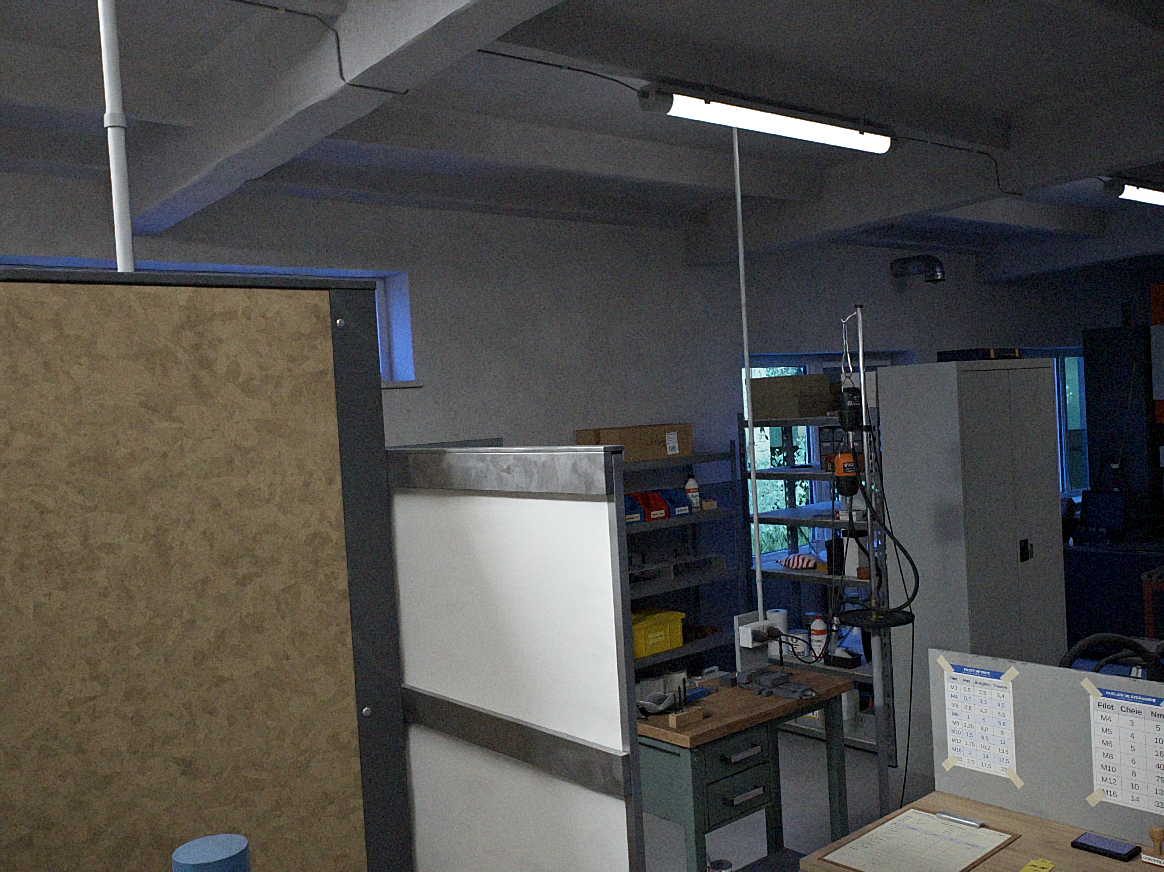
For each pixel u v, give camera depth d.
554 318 5.382
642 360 5.770
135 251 4.070
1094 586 6.847
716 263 6.011
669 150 4.561
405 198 4.681
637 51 3.128
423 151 3.818
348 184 4.463
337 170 4.416
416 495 1.266
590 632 1.035
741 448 6.273
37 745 1.040
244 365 1.179
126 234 1.197
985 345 8.061
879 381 5.138
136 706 1.100
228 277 1.165
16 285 1.034
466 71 3.439
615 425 5.637
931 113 4.122
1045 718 2.043
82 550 1.069
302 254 4.510
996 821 2.063
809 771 5.228
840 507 5.952
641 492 5.523
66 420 1.061
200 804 1.141
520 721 1.123
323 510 1.238
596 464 0.994
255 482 1.185
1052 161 4.381
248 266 4.386
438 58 2.458
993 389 5.031
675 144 4.539
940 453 4.913
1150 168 5.418
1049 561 5.356
